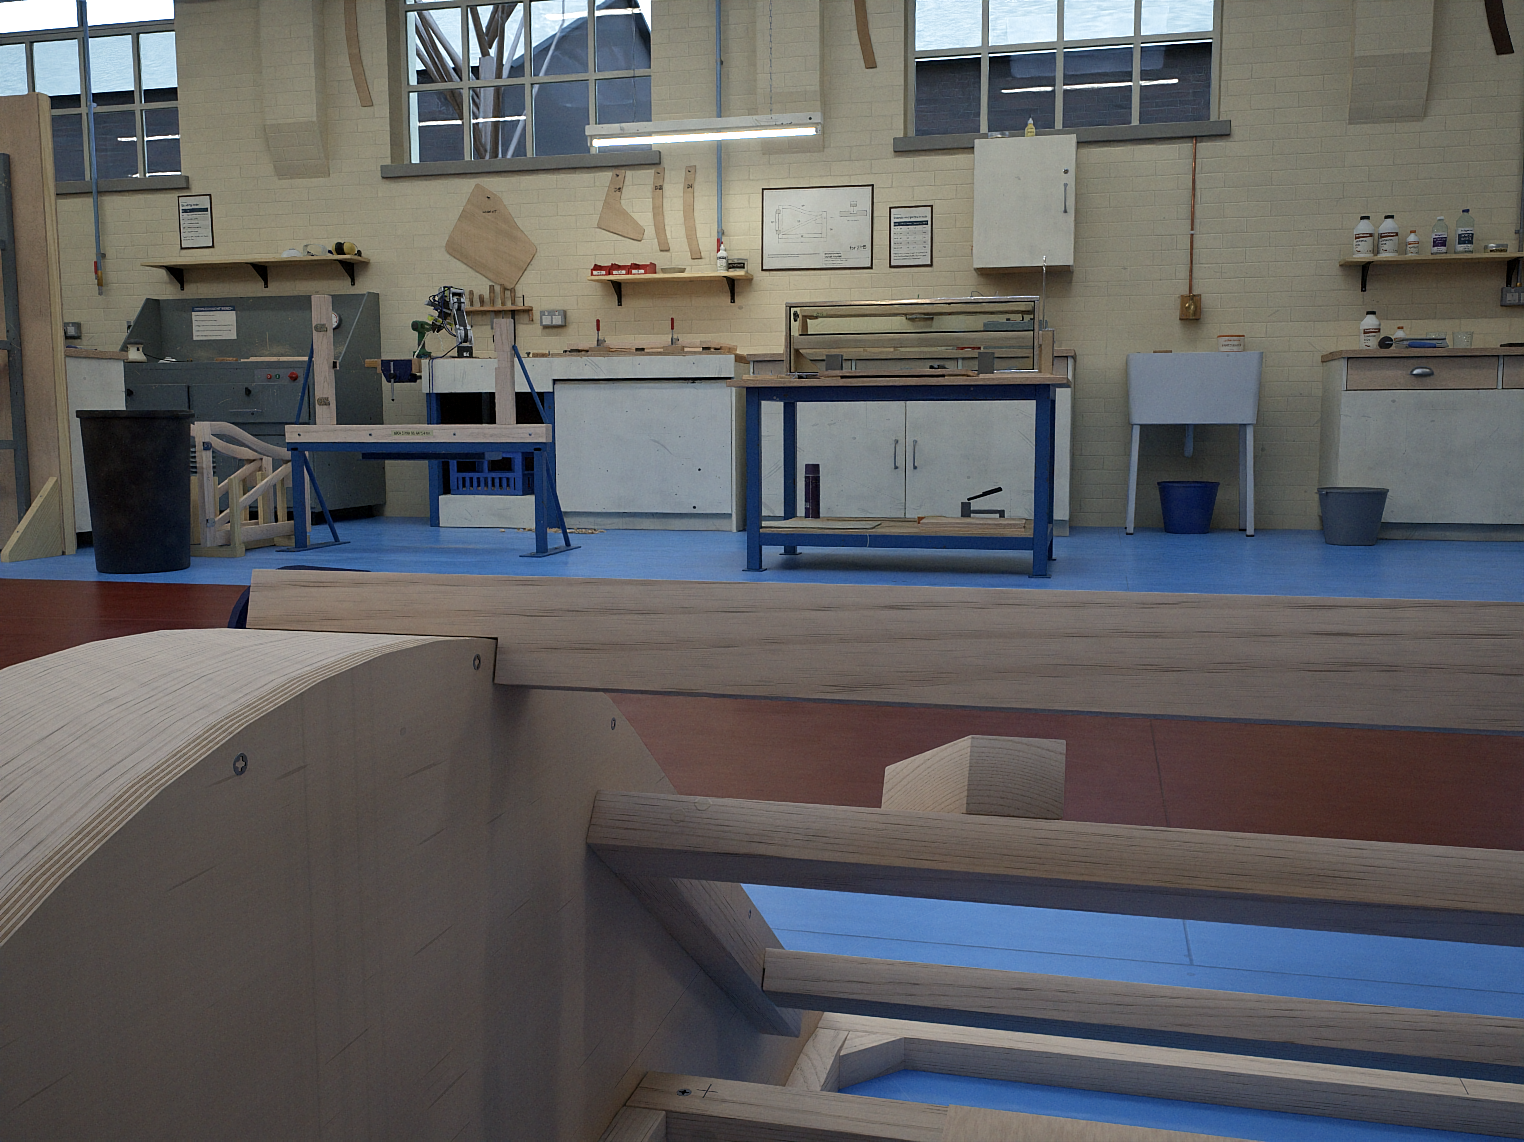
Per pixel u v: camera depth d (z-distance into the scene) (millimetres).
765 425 6872
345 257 7841
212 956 389
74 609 4220
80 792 369
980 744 654
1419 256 6531
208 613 4120
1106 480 7182
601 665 552
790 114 6794
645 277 7444
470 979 550
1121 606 507
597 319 7005
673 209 7581
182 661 471
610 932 707
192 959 381
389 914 486
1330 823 1952
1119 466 7159
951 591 523
